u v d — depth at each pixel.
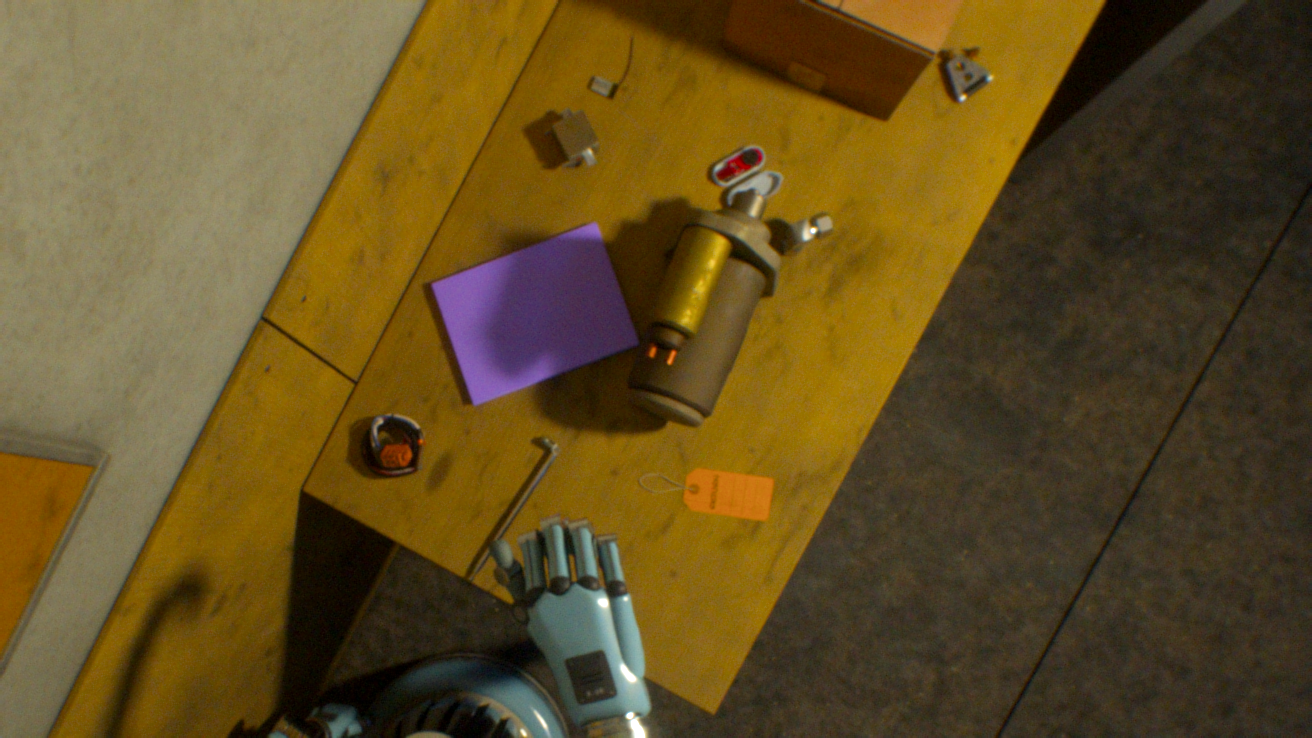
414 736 1.460
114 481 0.746
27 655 0.754
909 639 1.955
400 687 1.825
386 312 1.145
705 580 1.130
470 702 1.721
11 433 0.575
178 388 0.768
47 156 0.497
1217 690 1.896
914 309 1.105
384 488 1.168
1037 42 1.090
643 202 1.135
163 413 0.766
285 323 0.880
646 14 1.134
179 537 0.900
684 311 0.969
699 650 1.131
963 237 1.099
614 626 0.701
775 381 1.121
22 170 0.486
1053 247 1.923
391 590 2.061
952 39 1.099
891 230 1.107
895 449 1.956
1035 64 1.090
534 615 0.709
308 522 1.291
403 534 1.166
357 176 0.861
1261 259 1.884
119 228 0.587
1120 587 1.913
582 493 1.144
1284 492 1.882
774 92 1.120
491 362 1.144
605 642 0.698
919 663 1.953
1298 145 1.877
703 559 1.130
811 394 1.117
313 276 0.885
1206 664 1.897
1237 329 1.889
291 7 0.639
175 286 0.684
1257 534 1.887
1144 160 1.905
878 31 0.961
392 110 0.858
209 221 0.682
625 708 0.704
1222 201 1.891
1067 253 1.920
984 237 1.936
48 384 0.600
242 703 1.449
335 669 2.074
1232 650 1.892
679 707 2.002
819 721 1.973
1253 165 1.885
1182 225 1.898
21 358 0.562
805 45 1.037
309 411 1.067
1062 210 1.921
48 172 0.504
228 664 1.272
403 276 1.136
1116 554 1.914
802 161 1.117
